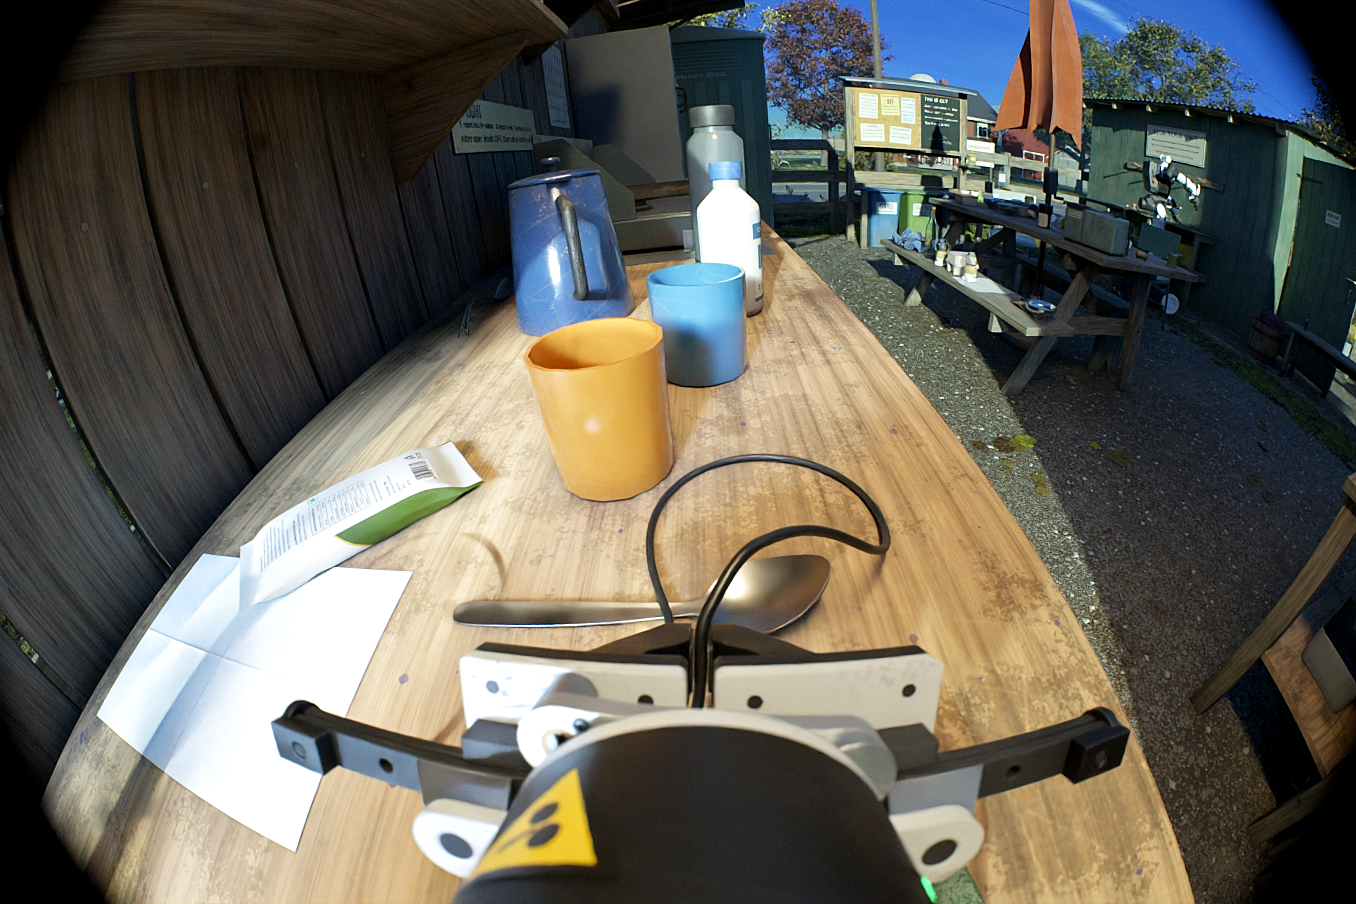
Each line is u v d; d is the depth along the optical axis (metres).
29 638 0.098
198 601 0.220
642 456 0.278
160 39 0.132
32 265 0.108
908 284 3.534
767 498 0.279
